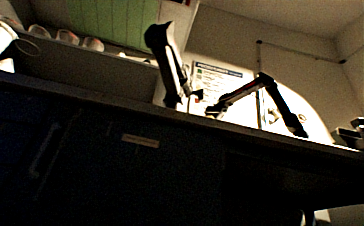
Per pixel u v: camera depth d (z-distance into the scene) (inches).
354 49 90.00
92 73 54.38
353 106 81.66
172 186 27.74
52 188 24.80
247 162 41.39
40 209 23.66
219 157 31.25
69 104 30.18
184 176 28.72
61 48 48.94
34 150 26.34
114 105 30.72
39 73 56.66
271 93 45.79
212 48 80.98
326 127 73.72
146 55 71.92
